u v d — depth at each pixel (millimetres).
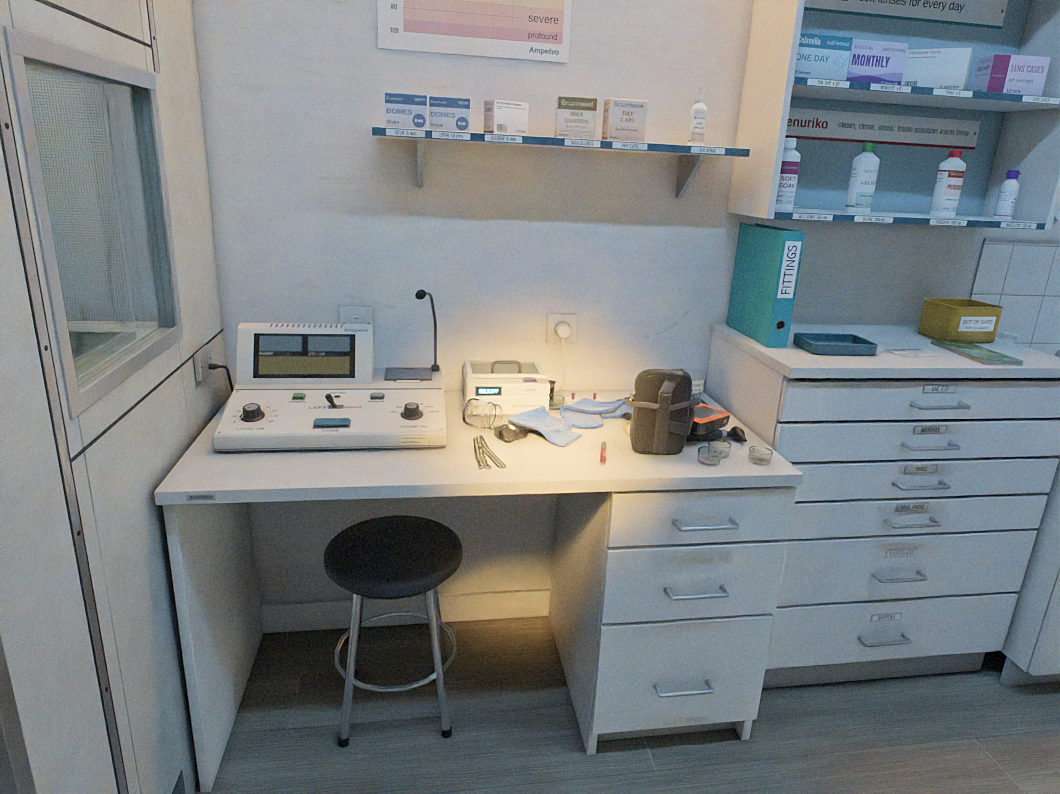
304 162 1709
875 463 1724
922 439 1723
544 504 2057
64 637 991
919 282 2089
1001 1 1855
